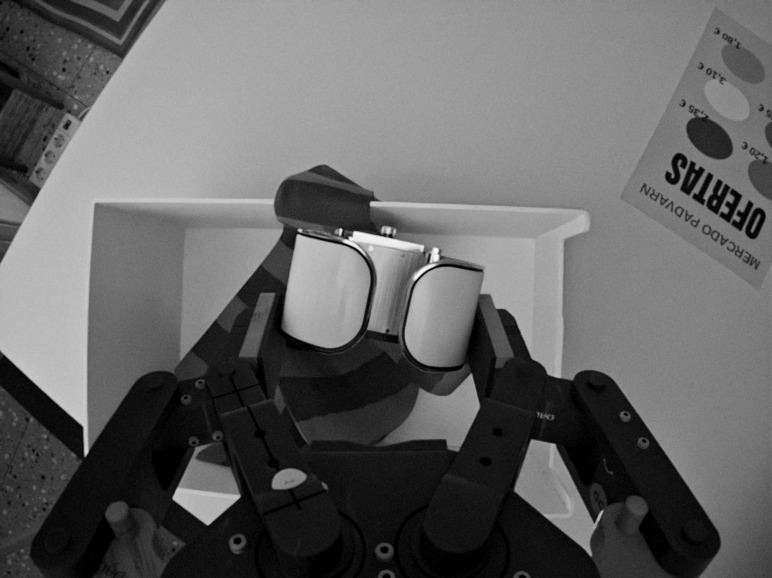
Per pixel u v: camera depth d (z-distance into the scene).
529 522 0.097
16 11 1.311
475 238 0.402
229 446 0.116
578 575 0.086
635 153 0.404
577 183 0.406
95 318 0.294
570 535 0.397
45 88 1.261
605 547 0.098
